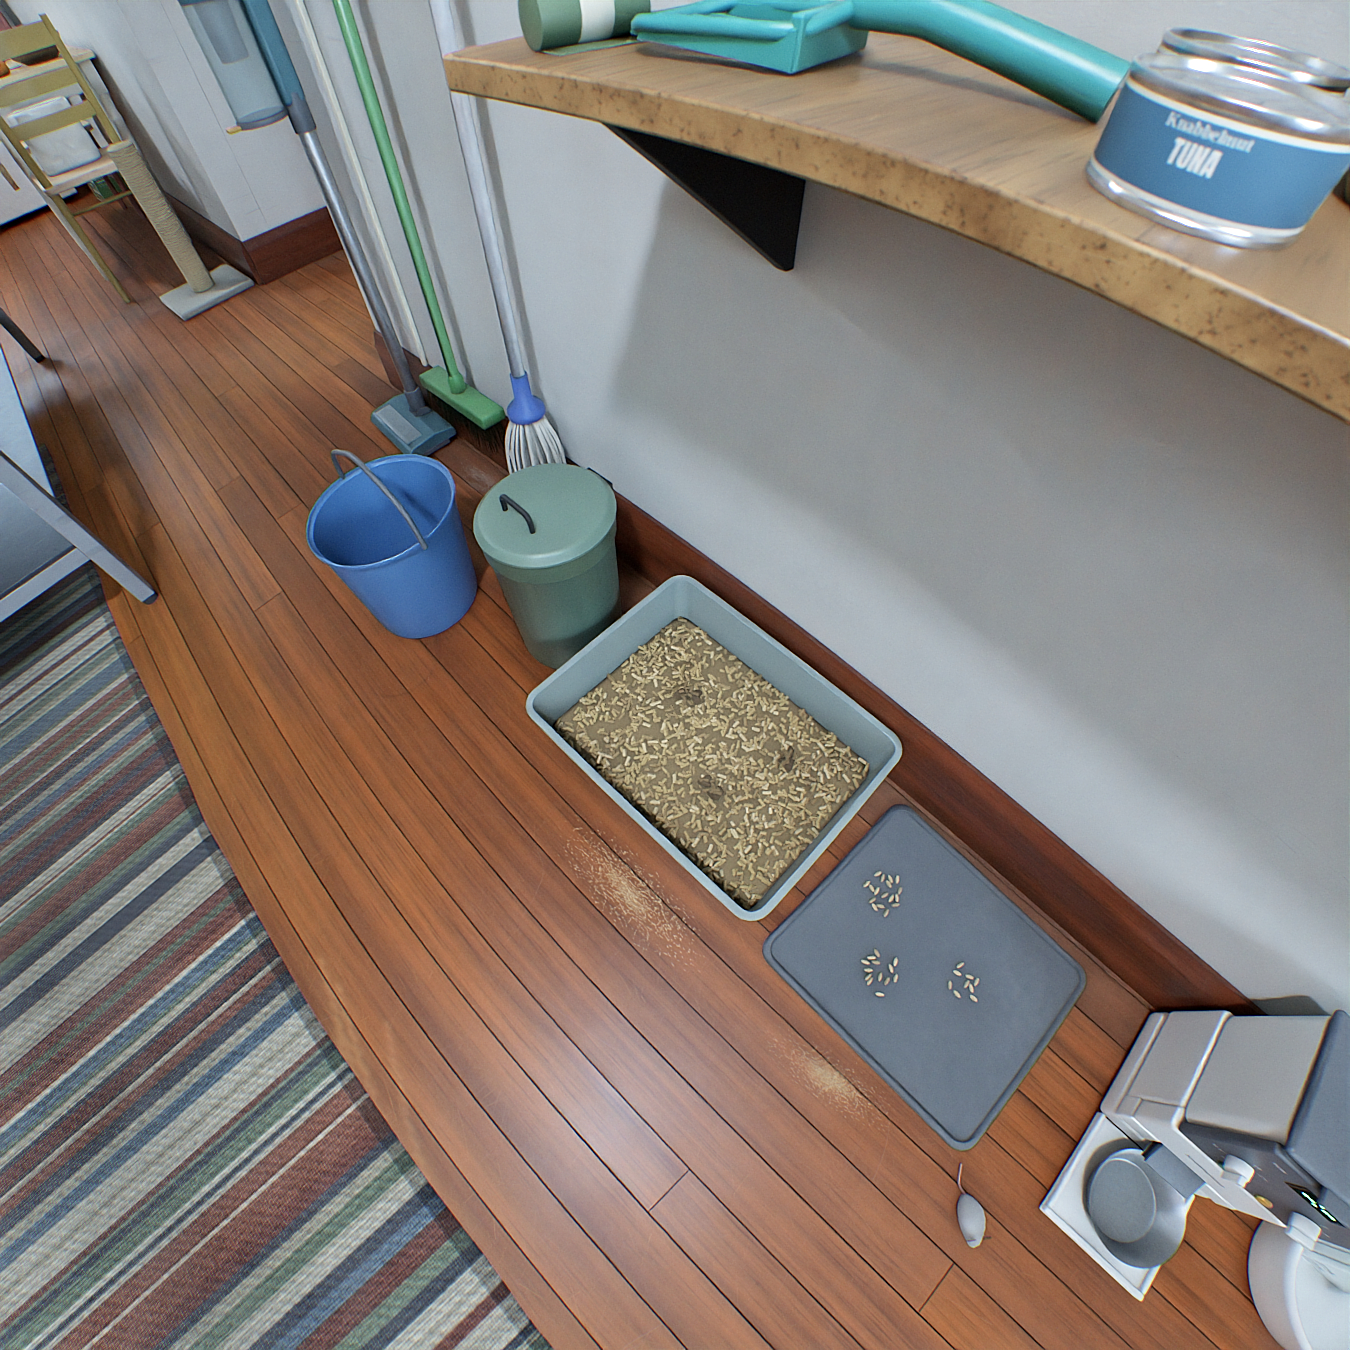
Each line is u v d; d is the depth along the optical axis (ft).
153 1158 2.403
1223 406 1.152
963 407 1.674
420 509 3.814
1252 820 1.728
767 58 0.835
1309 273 0.521
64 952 2.863
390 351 4.179
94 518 4.615
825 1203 2.367
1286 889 1.763
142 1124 2.473
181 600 4.098
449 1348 2.089
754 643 3.367
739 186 1.372
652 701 3.423
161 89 4.772
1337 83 0.575
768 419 2.333
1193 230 0.546
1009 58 0.748
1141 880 2.322
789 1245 2.290
